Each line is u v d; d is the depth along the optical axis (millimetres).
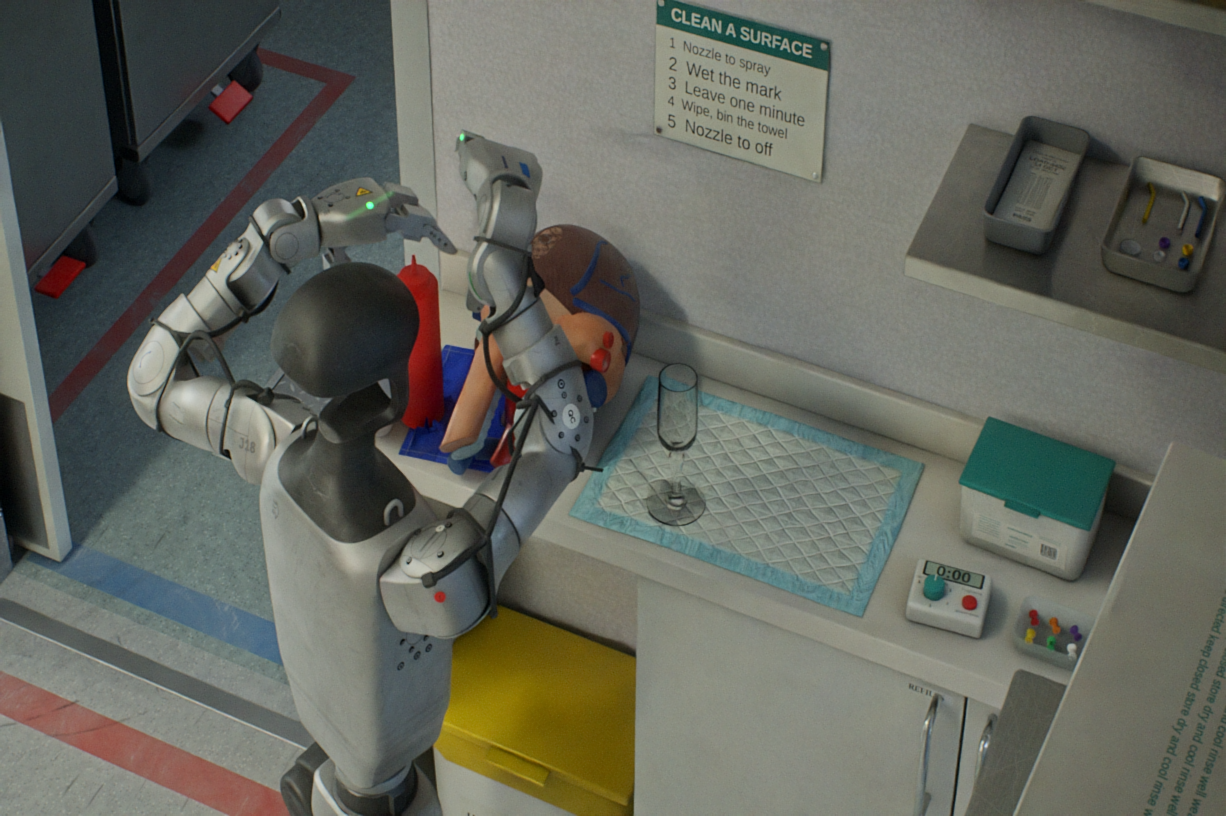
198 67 4459
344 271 1999
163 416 2271
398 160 4600
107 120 4182
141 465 3909
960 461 2487
